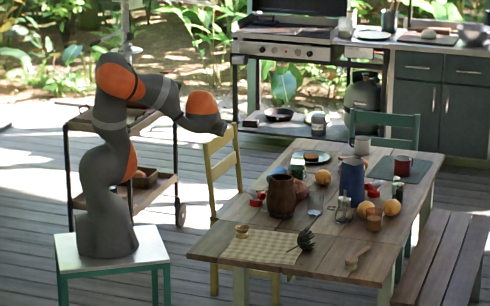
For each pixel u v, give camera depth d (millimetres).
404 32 7068
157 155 7292
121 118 3854
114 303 5109
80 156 7262
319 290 5265
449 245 4732
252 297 5184
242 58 7139
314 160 4960
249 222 4249
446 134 6887
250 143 7570
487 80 6676
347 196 4239
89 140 7609
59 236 4224
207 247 4005
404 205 4444
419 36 6947
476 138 6827
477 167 7098
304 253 3957
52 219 6144
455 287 4314
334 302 5138
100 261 3994
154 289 4426
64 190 6612
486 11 6915
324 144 5245
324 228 4194
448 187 6717
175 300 5146
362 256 3934
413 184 4694
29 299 5141
